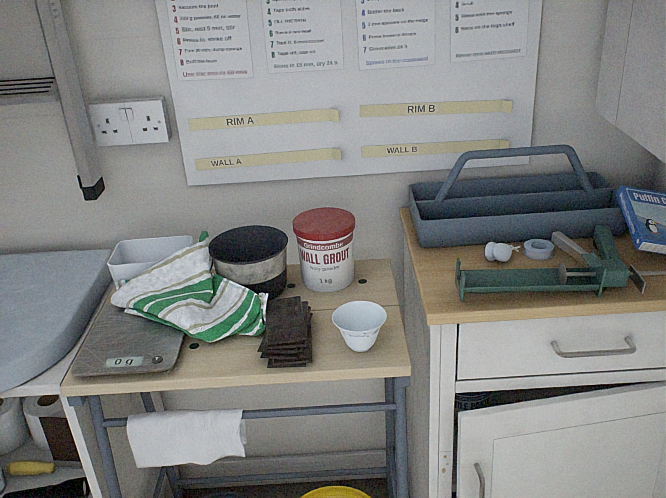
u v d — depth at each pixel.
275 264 1.210
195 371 1.067
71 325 1.183
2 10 1.246
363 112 1.338
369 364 1.056
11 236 1.468
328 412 1.166
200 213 1.451
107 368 1.059
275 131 1.355
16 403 1.428
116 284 1.241
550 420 1.151
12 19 1.254
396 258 1.514
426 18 1.255
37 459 1.412
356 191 1.434
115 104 1.300
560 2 1.259
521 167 1.415
